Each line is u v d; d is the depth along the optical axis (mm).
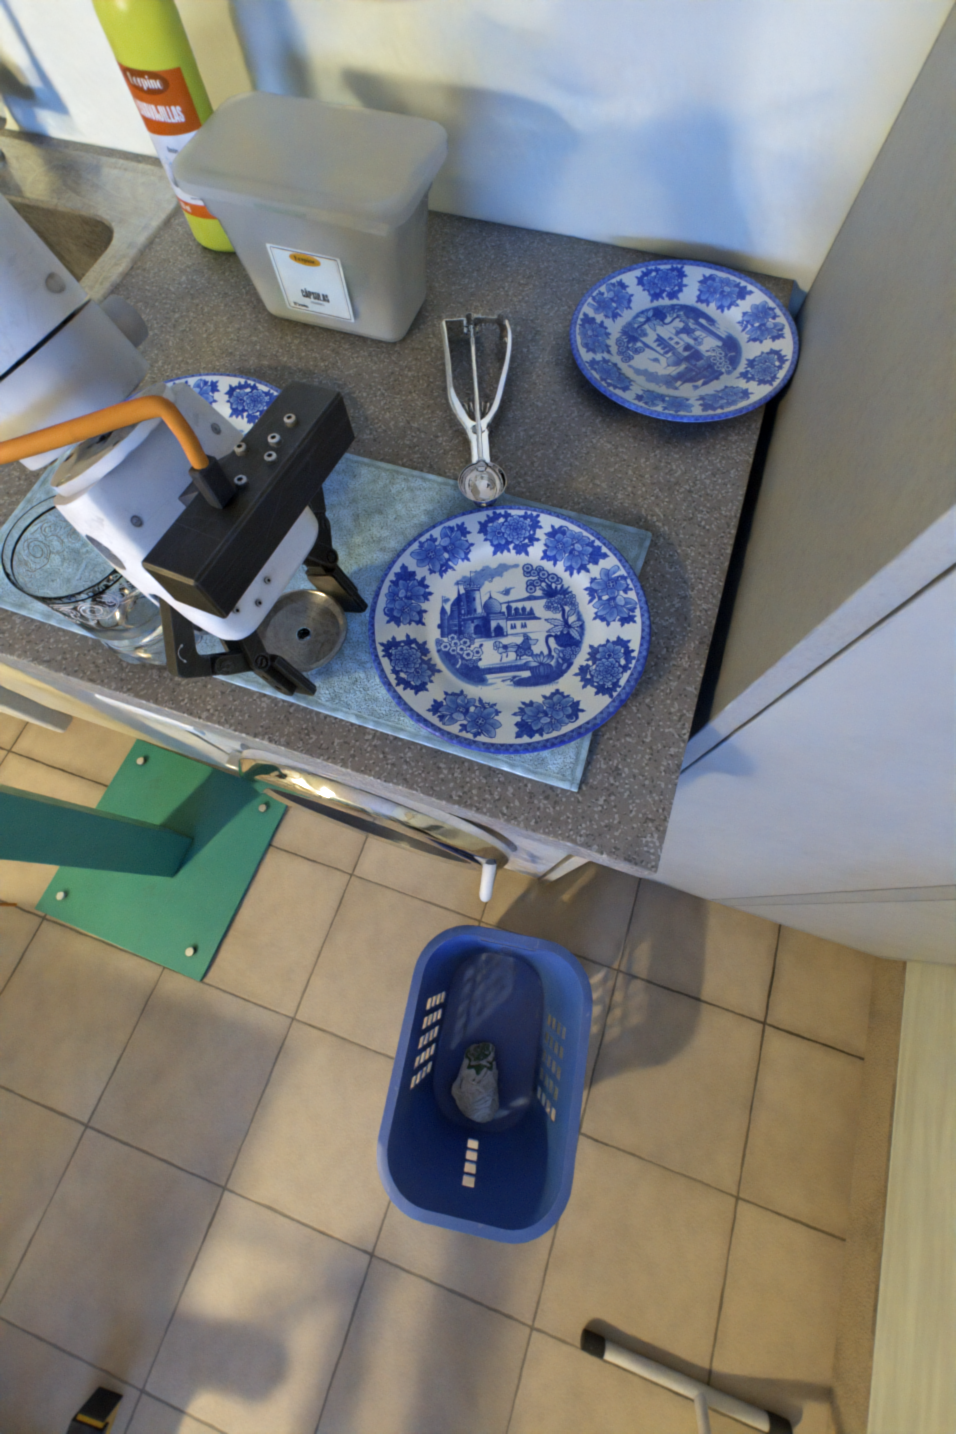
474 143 506
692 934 1180
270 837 1256
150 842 1113
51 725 1274
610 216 523
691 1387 924
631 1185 1036
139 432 231
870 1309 909
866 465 259
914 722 302
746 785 473
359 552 422
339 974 1168
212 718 383
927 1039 974
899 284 289
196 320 518
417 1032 946
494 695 372
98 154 610
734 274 497
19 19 533
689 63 420
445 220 559
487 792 362
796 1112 1069
